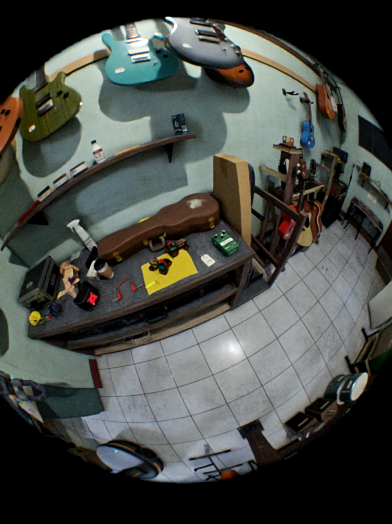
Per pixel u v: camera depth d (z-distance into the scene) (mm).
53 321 523
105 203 746
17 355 263
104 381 861
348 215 1391
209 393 743
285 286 1189
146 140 595
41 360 442
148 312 781
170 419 600
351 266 999
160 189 822
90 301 534
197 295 842
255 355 875
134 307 535
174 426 543
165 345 1086
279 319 1011
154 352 1054
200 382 824
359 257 998
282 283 1219
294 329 903
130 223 901
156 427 535
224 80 338
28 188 440
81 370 753
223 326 1110
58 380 457
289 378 631
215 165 601
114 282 633
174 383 845
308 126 600
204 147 719
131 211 848
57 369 526
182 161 744
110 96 350
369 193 735
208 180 886
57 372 505
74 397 484
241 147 774
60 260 840
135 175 709
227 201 661
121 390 807
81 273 717
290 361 734
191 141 672
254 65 275
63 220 684
